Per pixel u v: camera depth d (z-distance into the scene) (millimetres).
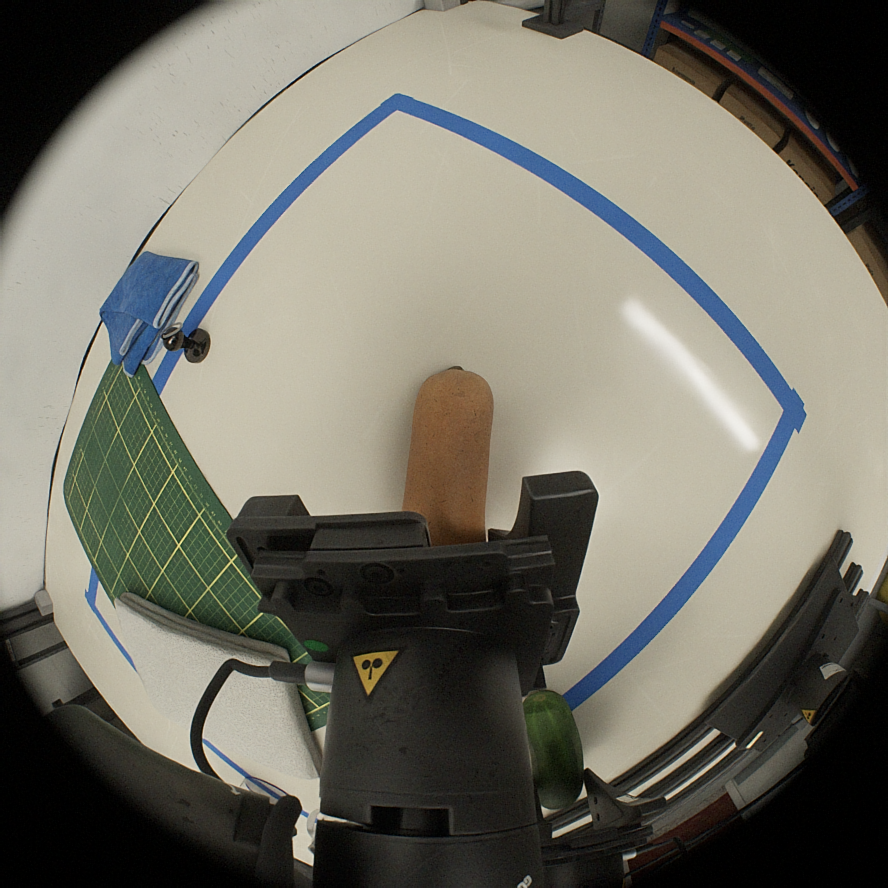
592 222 228
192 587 265
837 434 197
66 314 233
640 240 223
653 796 195
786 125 591
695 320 219
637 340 225
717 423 218
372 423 246
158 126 178
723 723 183
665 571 222
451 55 240
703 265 217
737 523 214
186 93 172
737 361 215
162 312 242
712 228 215
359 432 247
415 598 86
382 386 246
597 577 228
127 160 180
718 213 213
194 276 259
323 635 88
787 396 207
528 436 234
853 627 159
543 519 98
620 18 694
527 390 235
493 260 237
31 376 215
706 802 867
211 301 264
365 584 84
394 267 245
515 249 235
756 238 208
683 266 219
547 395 233
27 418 228
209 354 264
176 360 269
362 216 248
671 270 221
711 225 215
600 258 228
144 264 240
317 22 194
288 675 93
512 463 236
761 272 209
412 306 243
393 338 245
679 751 194
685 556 220
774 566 207
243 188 264
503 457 236
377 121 248
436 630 84
